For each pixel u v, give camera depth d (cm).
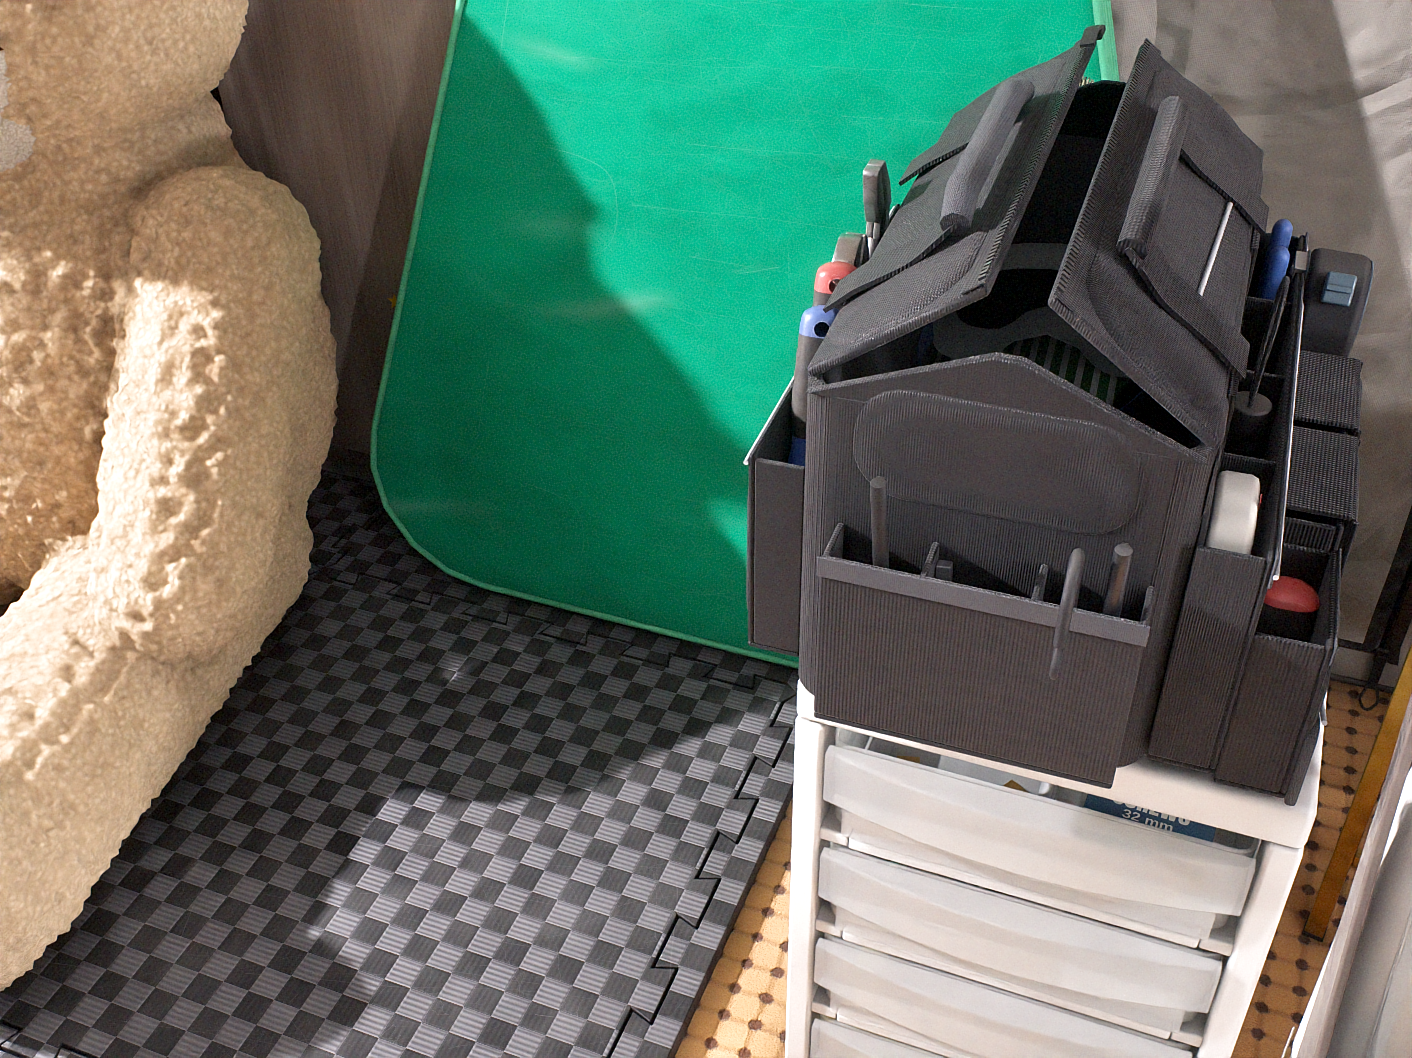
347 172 159.0
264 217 131.3
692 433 145.4
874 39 120.7
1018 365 71.5
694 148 131.0
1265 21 118.5
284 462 136.9
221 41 133.4
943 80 120.2
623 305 141.4
